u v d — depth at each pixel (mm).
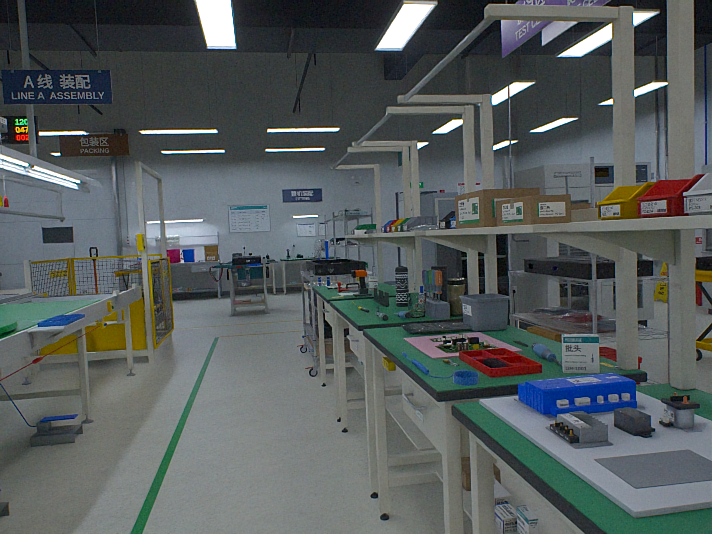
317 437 3398
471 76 13302
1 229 11679
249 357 5812
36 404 4403
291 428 3581
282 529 2340
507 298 2190
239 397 4343
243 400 4257
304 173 12774
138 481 2881
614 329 3583
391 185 13125
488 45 7452
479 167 13458
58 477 2977
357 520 2387
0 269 11676
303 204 12809
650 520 750
